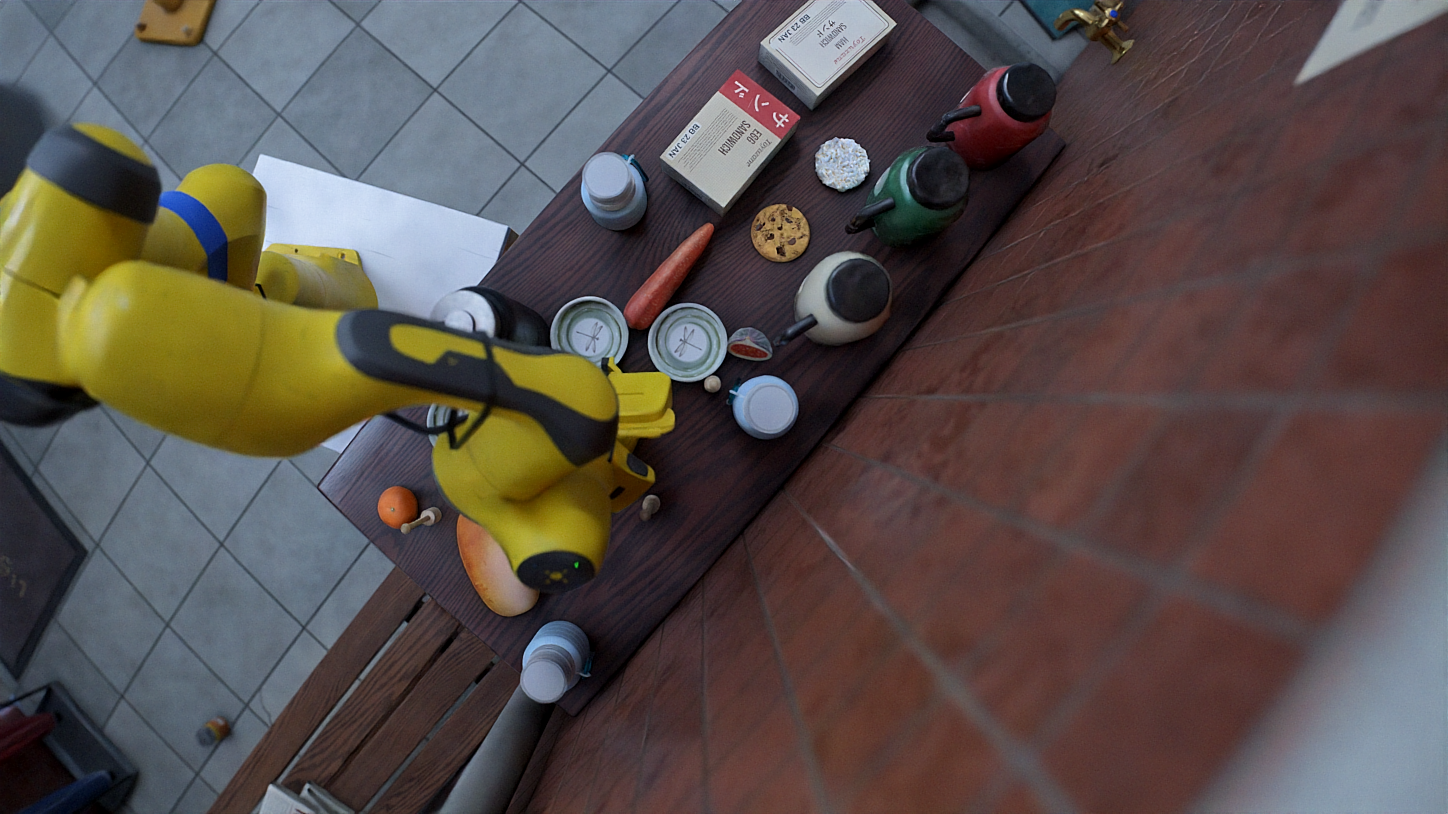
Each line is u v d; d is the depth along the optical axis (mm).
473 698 1368
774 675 492
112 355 395
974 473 460
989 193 1017
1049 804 201
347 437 1086
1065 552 303
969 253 1015
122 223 437
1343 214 274
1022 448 423
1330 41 396
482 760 830
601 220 946
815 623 503
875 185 963
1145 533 262
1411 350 191
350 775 1356
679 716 600
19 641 1708
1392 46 316
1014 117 850
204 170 715
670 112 1002
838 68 956
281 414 480
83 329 393
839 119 1011
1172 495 263
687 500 998
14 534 1712
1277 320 274
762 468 1002
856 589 487
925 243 1013
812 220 1008
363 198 1090
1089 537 295
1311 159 332
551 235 995
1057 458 374
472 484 654
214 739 1655
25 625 1710
